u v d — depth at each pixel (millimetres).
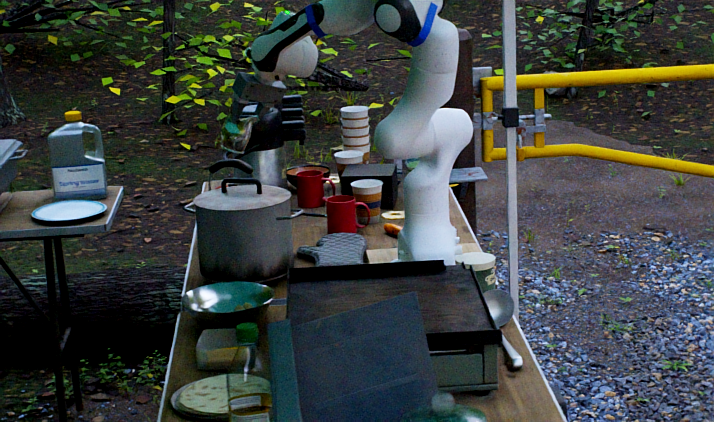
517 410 2660
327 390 2096
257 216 3375
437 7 3264
